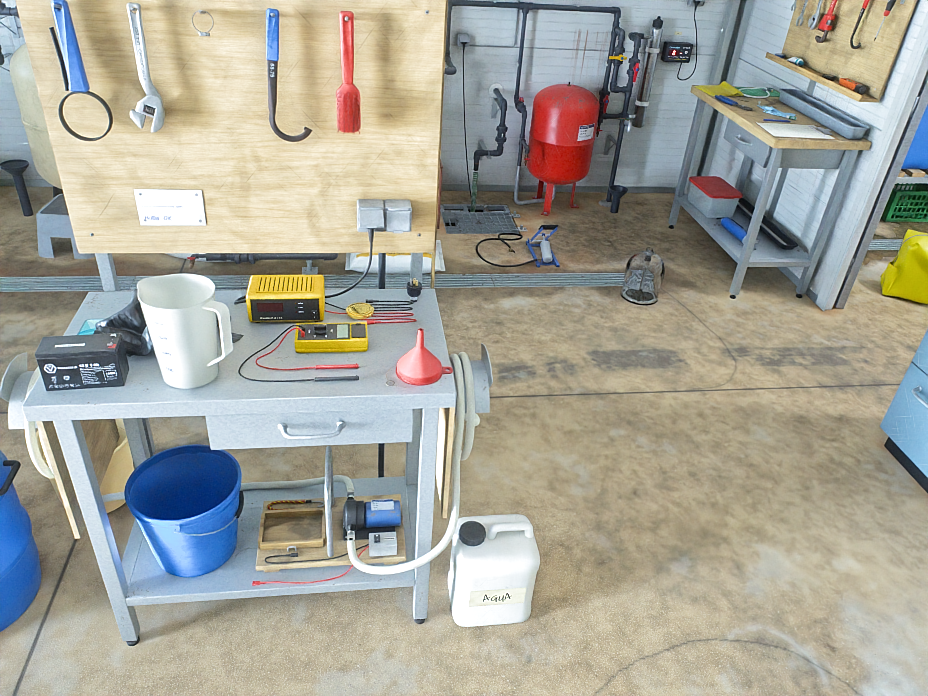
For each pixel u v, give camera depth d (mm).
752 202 4446
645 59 4477
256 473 2543
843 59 3558
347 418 1622
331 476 2065
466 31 4319
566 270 3995
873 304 3892
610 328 3512
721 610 2187
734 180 4650
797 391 3170
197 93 1584
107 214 1705
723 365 3304
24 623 2004
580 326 3509
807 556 2386
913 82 3157
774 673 2023
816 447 2858
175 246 1771
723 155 4780
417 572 1952
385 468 2605
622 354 3327
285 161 1692
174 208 1716
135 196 1688
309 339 1655
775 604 2218
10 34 4012
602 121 4652
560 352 3308
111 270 1818
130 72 1542
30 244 3849
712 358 3347
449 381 1615
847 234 3596
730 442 2850
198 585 1906
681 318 3636
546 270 3980
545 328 3473
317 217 1779
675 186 5067
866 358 3433
